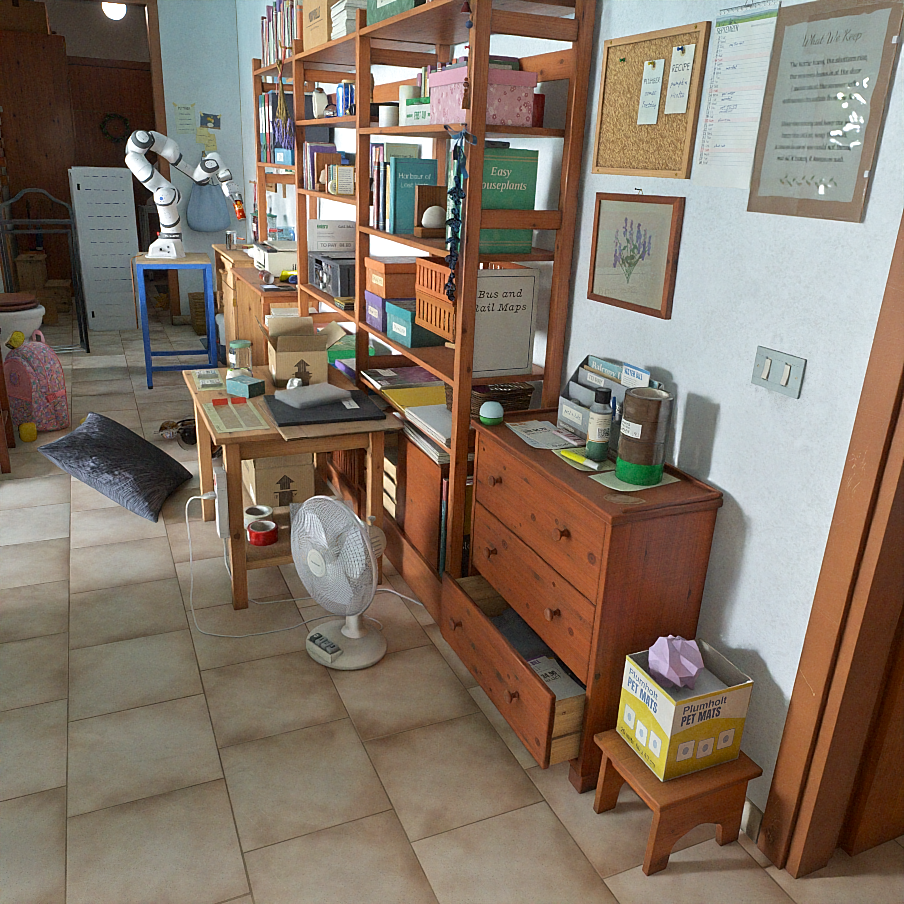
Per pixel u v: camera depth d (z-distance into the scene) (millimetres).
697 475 1776
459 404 2121
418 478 2488
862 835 1670
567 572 1766
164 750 1905
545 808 1785
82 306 5362
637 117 1823
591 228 2048
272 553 2490
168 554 2821
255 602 2522
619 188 1925
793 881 1629
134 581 2636
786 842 1626
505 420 2120
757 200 1524
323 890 1562
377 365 2937
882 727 1576
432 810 1766
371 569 2154
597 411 1807
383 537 2262
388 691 2151
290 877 1587
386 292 2627
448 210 2102
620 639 1711
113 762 1861
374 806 1769
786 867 1650
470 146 1897
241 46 5846
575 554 1727
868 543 1388
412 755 1925
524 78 1938
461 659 2151
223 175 4729
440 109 2054
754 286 1565
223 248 4913
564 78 2067
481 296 2096
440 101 2049
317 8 2978
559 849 1680
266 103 3897
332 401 2560
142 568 2720
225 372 2917
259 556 2475
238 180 6273
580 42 1920
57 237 7231
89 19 8408
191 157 6083
